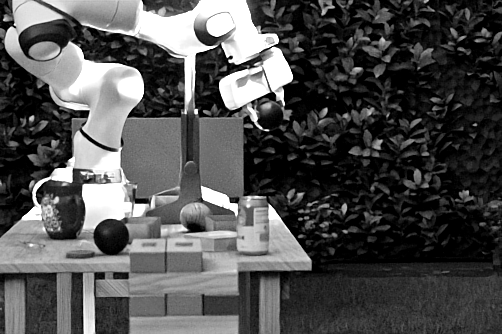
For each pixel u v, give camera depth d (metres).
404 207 7.567
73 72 3.321
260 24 7.524
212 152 5.027
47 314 5.883
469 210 7.472
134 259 2.355
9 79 7.349
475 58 7.439
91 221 3.352
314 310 5.914
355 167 7.526
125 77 3.372
